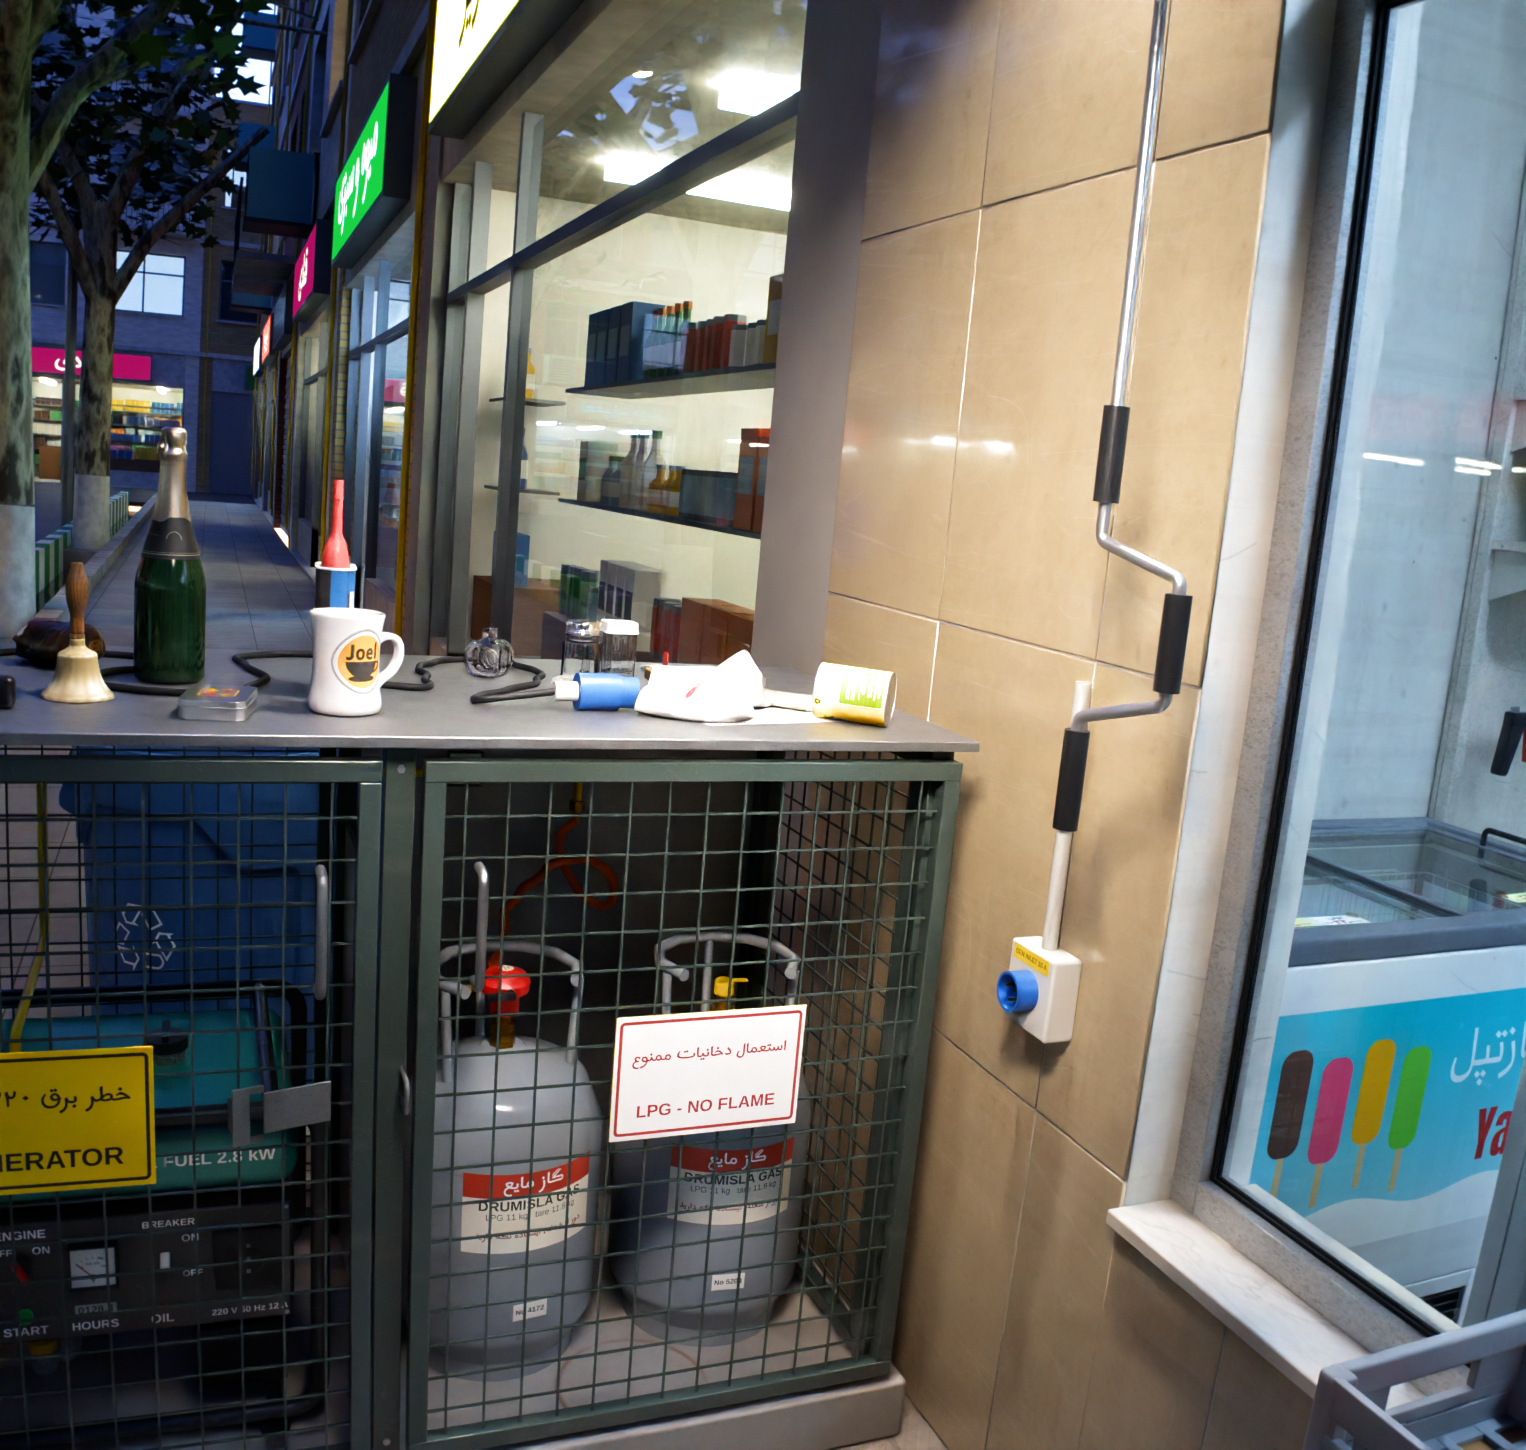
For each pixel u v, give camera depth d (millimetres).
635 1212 2011
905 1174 1922
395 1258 1677
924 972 1865
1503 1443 1017
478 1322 1859
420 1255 1659
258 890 2715
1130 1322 1607
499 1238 1839
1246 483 1493
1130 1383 1602
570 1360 1975
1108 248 1676
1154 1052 1605
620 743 1629
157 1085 1737
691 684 1914
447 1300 1695
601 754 2290
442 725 1609
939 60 2069
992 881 1913
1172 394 1565
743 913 2454
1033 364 1830
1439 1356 994
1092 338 1707
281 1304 1742
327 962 1554
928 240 2099
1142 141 1368
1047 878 1789
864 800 2282
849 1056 2099
